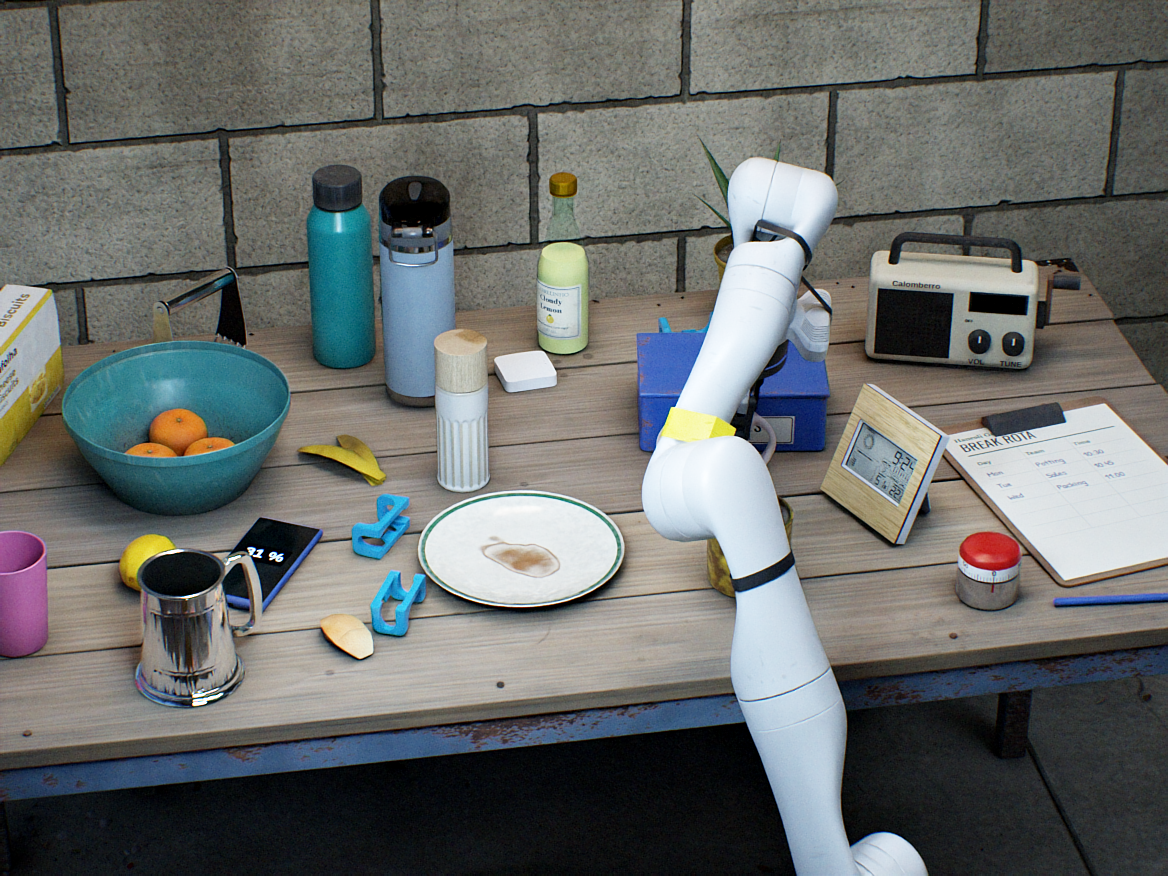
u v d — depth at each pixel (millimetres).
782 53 3723
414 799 3755
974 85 3796
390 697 2728
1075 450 3095
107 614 2846
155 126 3621
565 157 3746
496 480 3056
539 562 2912
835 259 3897
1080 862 3639
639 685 2744
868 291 3229
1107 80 3827
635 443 3119
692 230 3835
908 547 2946
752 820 3717
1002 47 3774
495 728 2744
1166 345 4067
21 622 2758
